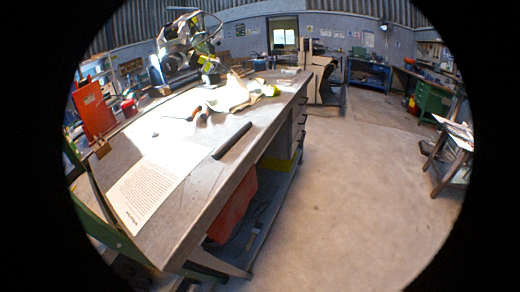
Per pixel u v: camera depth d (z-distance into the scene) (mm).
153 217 178
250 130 369
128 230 148
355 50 2976
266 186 1012
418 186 995
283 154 911
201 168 271
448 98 1405
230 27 4075
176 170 265
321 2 2794
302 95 912
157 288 238
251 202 923
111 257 126
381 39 2744
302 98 926
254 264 731
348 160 1437
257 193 967
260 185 1021
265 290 577
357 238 789
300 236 881
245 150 308
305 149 1630
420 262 450
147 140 371
